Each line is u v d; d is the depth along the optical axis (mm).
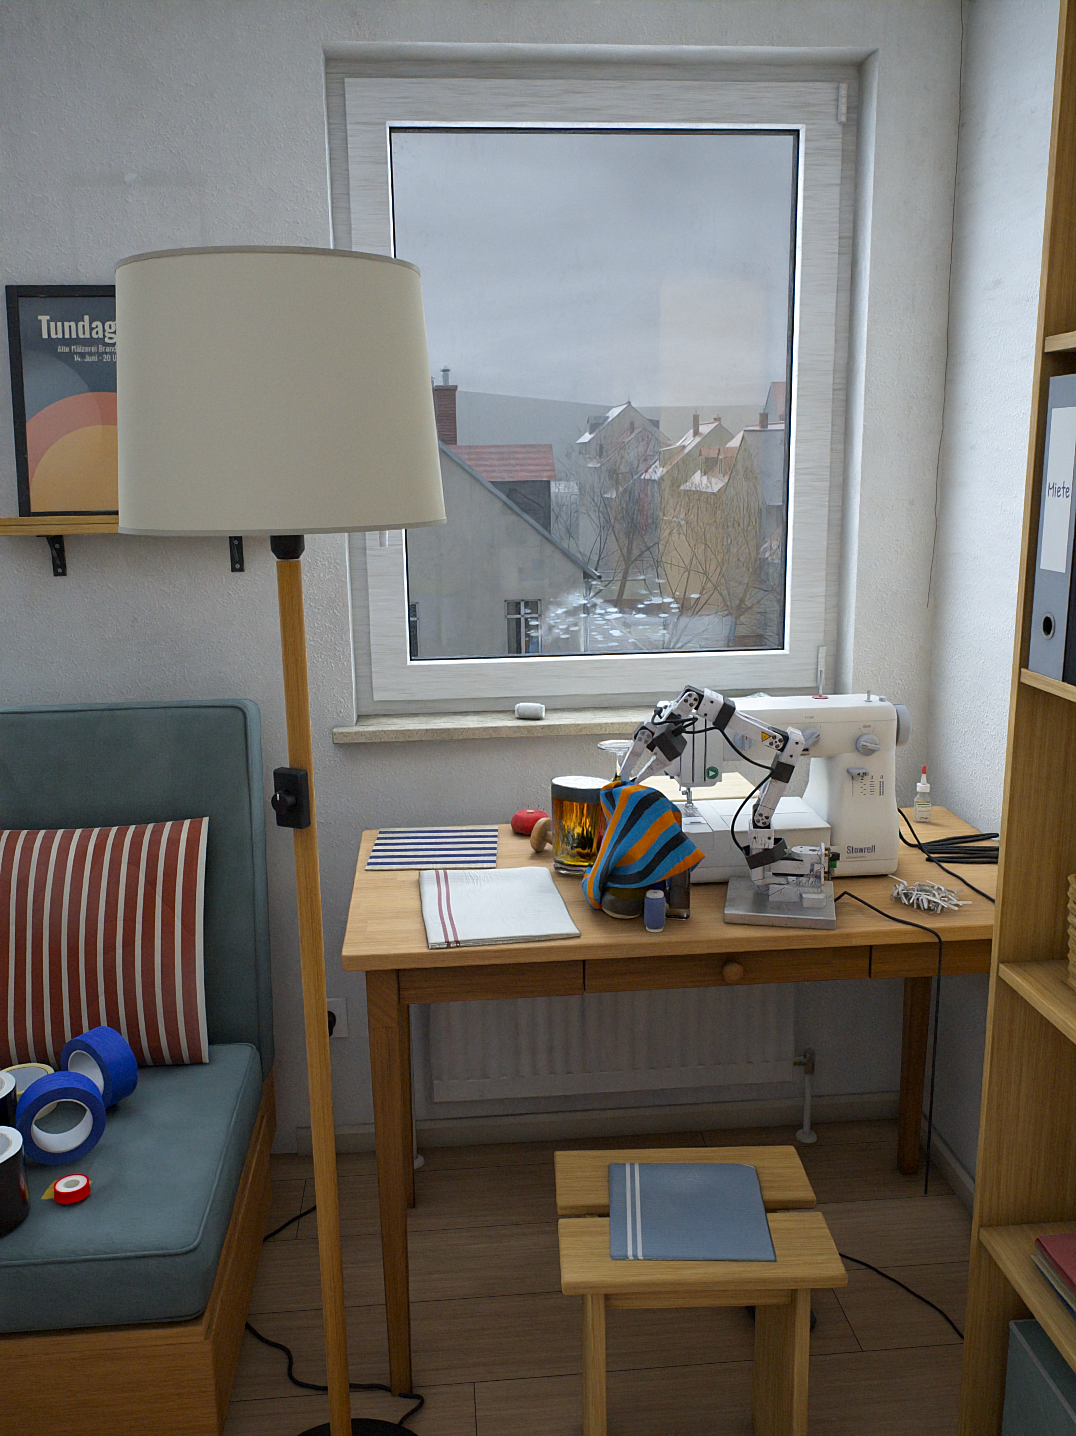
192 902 2025
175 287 1162
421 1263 2146
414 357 1266
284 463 1178
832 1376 1868
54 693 2250
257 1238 1965
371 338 1206
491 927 1715
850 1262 2130
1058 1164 1520
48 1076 1719
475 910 1784
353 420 1200
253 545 2223
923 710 2409
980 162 2106
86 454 2114
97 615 2226
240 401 1165
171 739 2095
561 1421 1789
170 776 2096
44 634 2225
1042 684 1323
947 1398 1821
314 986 1468
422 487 1280
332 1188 1532
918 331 2246
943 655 2329
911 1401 1816
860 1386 1847
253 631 2257
